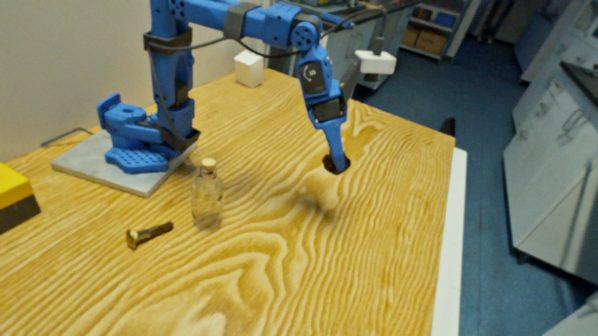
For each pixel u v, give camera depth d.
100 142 0.495
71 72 0.472
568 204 1.380
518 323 1.336
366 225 0.482
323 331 0.338
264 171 0.539
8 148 0.438
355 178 0.575
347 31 1.536
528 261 1.655
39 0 0.399
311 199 0.505
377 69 0.330
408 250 0.457
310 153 0.613
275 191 0.504
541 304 1.442
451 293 0.415
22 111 0.434
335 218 0.481
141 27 0.546
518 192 1.827
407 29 4.713
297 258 0.408
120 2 0.495
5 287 0.311
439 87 3.794
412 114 2.952
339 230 0.462
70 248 0.358
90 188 0.434
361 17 1.577
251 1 0.799
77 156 0.460
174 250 0.382
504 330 1.296
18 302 0.303
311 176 0.554
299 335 0.330
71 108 0.495
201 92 0.729
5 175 0.354
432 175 0.635
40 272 0.330
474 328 1.276
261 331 0.325
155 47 0.345
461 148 2.577
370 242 0.455
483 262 1.585
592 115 1.435
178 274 0.358
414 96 3.363
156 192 0.452
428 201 0.562
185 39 0.386
